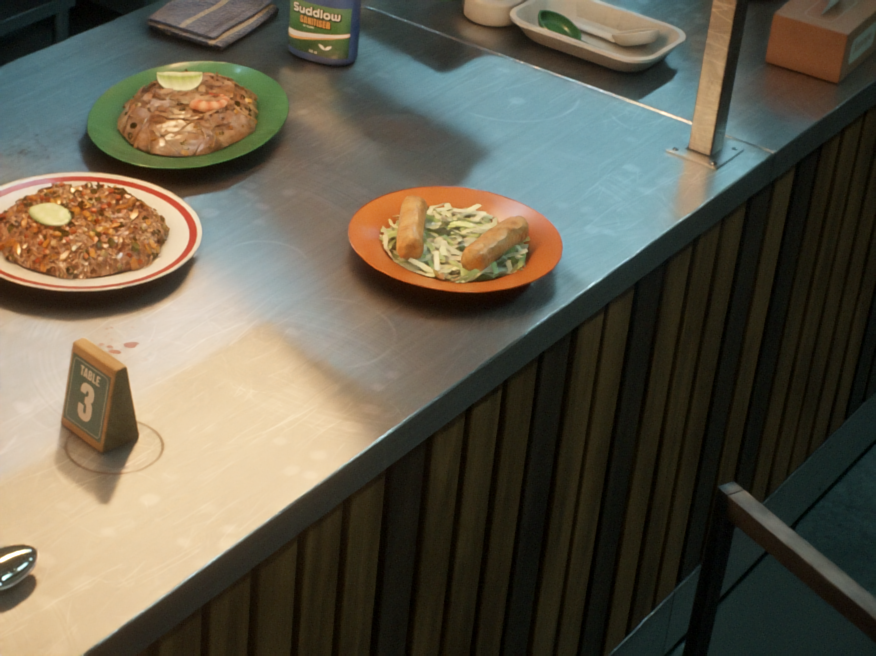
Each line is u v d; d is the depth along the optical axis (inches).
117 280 76.37
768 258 98.16
